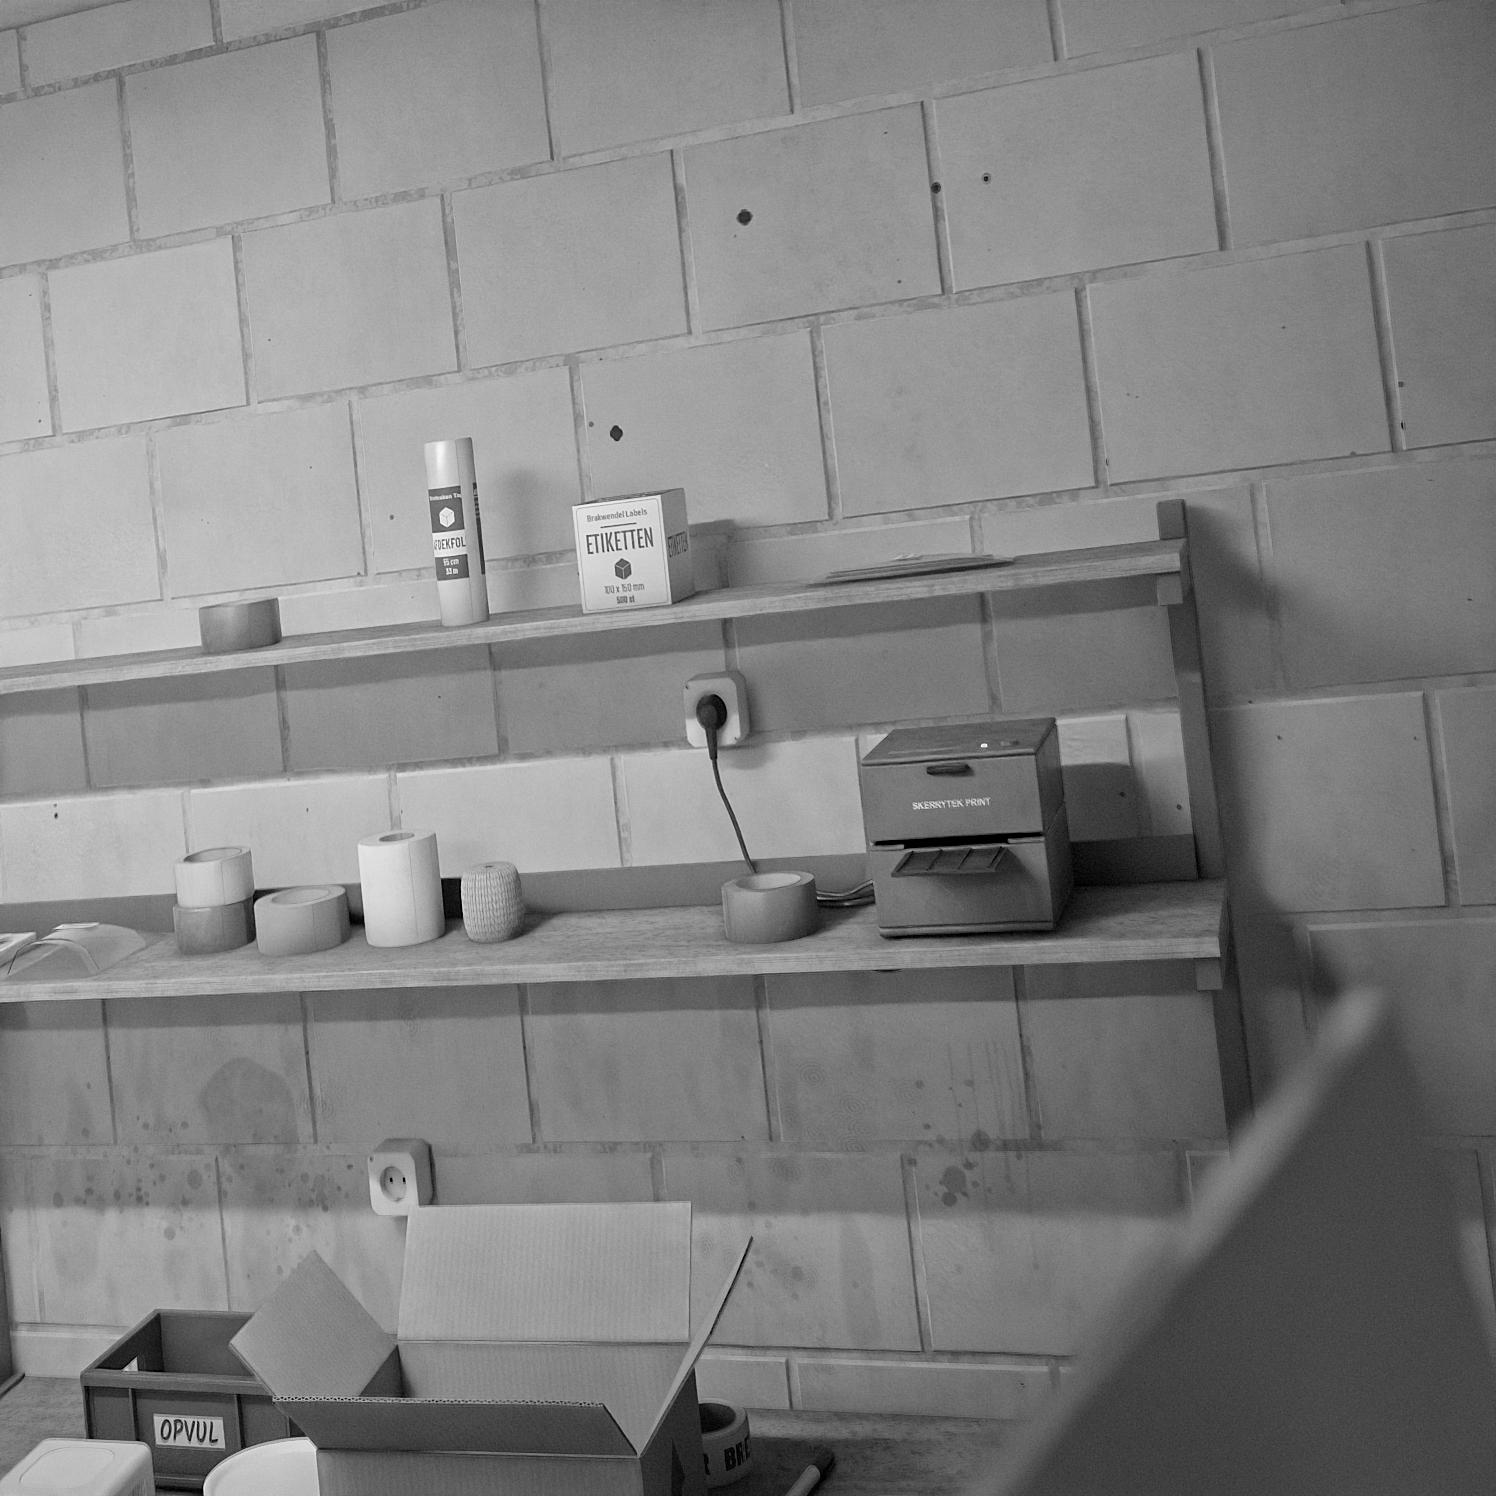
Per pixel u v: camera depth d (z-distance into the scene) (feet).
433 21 9.690
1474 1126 8.021
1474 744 8.023
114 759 10.338
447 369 9.661
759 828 9.092
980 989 8.733
